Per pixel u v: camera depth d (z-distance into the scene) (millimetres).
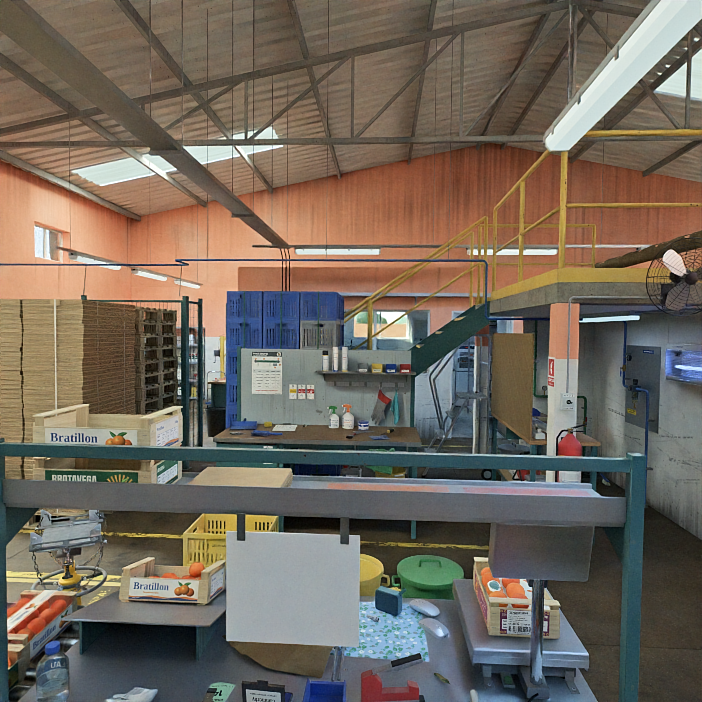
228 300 5195
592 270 3684
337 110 9356
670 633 3104
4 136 8002
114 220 12476
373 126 10326
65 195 10547
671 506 4989
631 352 5818
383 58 7819
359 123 10086
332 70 7215
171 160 4054
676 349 4837
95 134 8486
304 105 8899
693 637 3066
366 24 6875
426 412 8684
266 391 5161
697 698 2552
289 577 1198
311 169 12174
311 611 1198
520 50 8402
